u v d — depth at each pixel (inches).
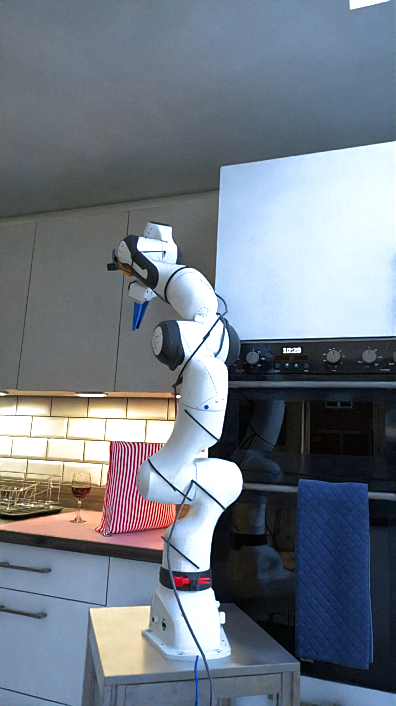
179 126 74.86
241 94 67.46
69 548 61.67
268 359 58.82
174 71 63.93
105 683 35.40
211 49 60.10
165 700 36.38
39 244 84.62
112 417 90.68
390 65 61.18
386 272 56.33
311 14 54.62
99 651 39.69
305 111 70.18
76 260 81.39
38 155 84.37
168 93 67.97
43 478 92.79
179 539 44.26
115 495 67.85
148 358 73.54
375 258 57.04
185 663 38.28
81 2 54.57
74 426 92.76
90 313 78.47
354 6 53.71
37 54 62.25
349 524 49.55
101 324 77.40
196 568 43.93
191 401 43.92
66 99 70.19
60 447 92.88
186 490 44.92
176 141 78.58
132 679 35.93
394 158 58.58
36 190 96.27
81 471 90.45
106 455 89.41
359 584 48.29
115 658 38.55
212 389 43.64
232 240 63.49
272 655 40.60
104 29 57.98
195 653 39.33
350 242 58.37
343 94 66.50
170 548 44.53
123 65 63.35
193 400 43.83
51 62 63.45
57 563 62.81
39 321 81.47
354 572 48.52
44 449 94.02
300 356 57.61
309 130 74.27
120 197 97.36
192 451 44.32
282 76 63.86
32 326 81.74
